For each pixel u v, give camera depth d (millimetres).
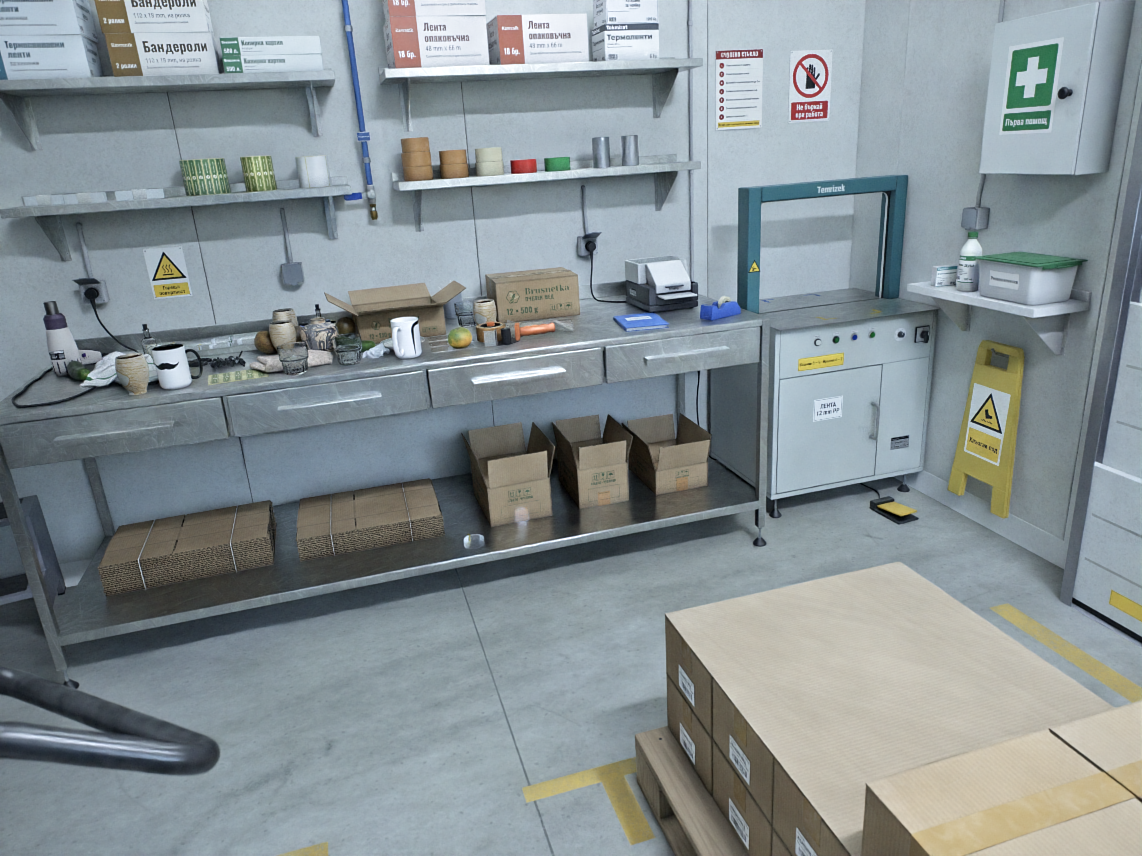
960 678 1552
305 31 2756
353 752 2112
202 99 2728
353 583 2607
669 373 2713
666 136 3231
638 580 2854
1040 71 2418
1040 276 2475
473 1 2658
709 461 3372
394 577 2643
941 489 3295
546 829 1835
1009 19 2661
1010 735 1402
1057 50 2354
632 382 3514
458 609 2743
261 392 2344
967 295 2727
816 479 3220
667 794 1729
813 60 3312
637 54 2901
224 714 2291
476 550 2739
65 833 1914
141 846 1862
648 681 2315
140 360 2271
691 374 3587
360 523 2797
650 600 2724
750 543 3064
